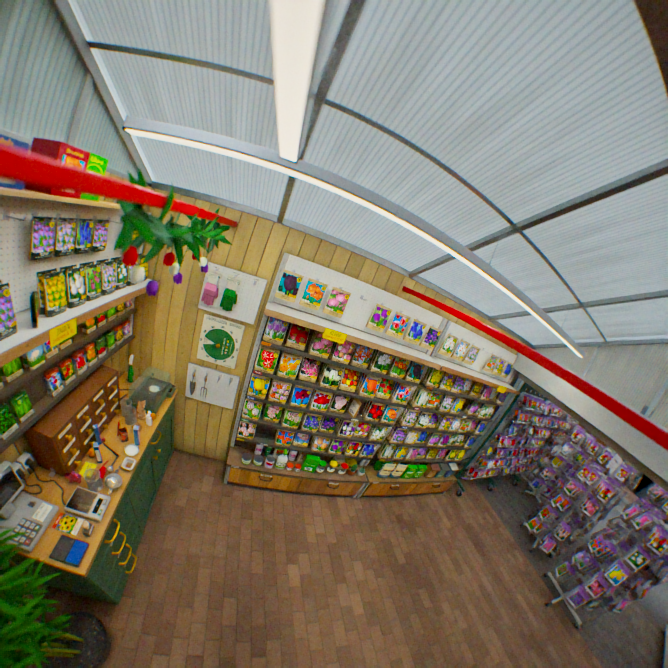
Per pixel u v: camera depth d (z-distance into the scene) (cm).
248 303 172.3
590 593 107.4
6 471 43.3
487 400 250.7
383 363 199.5
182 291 159.5
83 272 77.5
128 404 136.8
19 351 43.3
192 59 46.8
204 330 173.8
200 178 120.5
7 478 43.3
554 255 103.6
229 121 77.7
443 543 216.7
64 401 81.7
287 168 77.5
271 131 83.0
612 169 45.0
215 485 200.9
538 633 110.1
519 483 357.3
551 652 90.9
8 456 50.5
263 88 61.1
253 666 75.3
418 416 242.5
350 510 234.5
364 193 86.1
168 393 166.3
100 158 59.8
